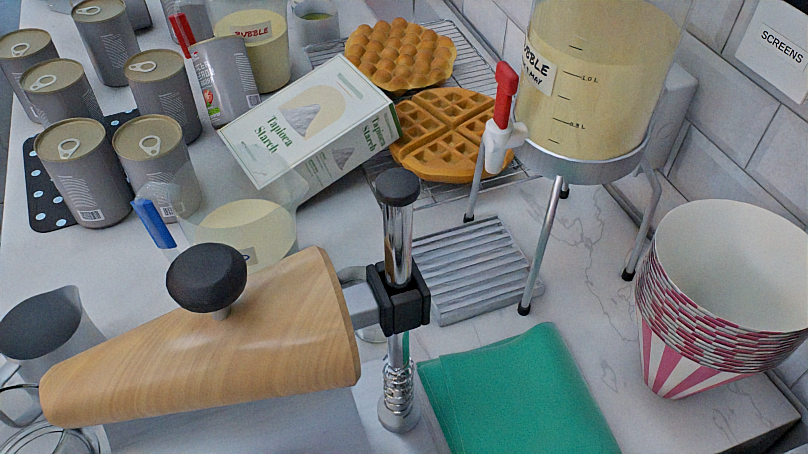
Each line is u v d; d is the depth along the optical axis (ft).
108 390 1.178
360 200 2.539
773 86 1.719
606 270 2.289
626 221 2.458
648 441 1.846
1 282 2.252
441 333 2.103
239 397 1.242
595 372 2.003
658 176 2.286
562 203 2.527
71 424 1.195
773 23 1.537
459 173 2.439
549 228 1.853
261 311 1.214
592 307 2.176
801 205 1.730
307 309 1.211
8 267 2.299
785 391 1.975
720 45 1.860
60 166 2.176
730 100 1.870
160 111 2.595
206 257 1.119
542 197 2.550
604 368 2.013
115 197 2.372
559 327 2.120
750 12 1.722
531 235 2.407
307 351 1.211
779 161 1.761
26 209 2.504
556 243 2.379
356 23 3.503
